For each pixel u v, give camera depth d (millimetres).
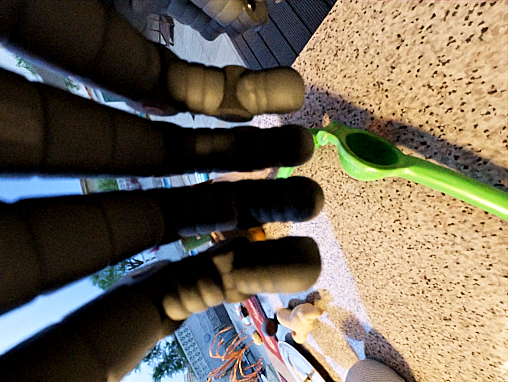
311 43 155
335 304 249
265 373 5777
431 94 99
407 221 137
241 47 1403
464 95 86
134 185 7996
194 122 3029
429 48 91
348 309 228
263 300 515
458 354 123
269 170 289
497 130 79
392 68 112
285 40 1034
